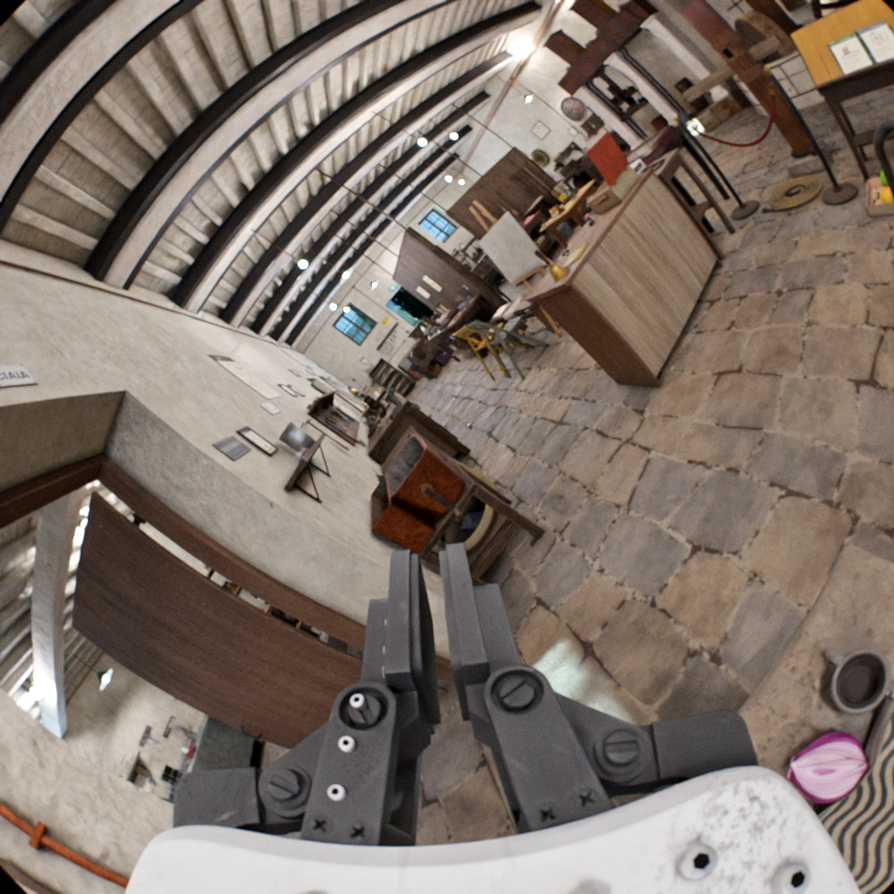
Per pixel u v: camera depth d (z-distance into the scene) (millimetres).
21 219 755
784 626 671
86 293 1379
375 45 2407
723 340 1534
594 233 1661
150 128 1297
